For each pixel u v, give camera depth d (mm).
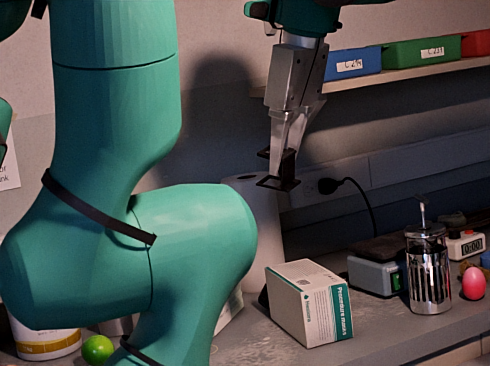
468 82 2127
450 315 1434
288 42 1155
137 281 746
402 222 2042
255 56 1845
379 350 1331
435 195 2082
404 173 2019
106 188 707
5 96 1608
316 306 1374
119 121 690
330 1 1009
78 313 734
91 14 659
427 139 2058
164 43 691
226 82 1819
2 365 1493
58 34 681
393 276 1550
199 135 1801
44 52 1635
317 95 1227
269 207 1717
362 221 1988
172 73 710
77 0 659
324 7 1119
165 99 707
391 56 1792
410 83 2042
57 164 726
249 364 1353
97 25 661
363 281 1611
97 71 674
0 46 1594
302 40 1145
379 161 1983
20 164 1633
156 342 788
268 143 1878
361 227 1988
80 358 1483
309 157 1929
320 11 1119
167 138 720
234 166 1845
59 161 723
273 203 1726
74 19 665
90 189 708
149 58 682
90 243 715
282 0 1135
